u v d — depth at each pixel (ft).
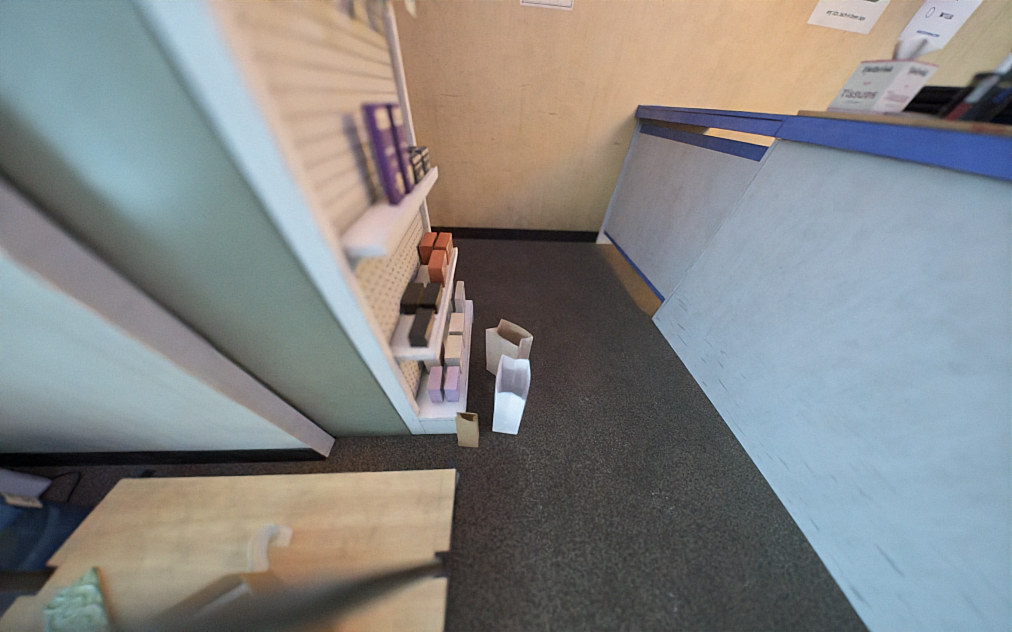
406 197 1.743
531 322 4.292
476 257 5.891
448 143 5.044
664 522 2.313
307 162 1.025
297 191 0.907
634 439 2.884
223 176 0.852
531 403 3.157
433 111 4.655
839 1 3.783
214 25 0.604
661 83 4.503
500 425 2.731
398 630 1.511
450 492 2.068
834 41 4.132
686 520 2.331
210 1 0.587
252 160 0.826
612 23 3.931
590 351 3.868
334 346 1.574
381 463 2.559
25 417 1.642
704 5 3.811
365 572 0.615
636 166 5.110
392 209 1.555
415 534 1.856
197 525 1.810
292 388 1.925
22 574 1.460
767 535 2.269
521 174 5.543
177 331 1.305
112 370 1.298
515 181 5.644
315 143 1.071
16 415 1.615
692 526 2.299
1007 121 1.637
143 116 0.719
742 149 2.943
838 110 2.155
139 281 1.141
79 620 0.173
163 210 0.920
